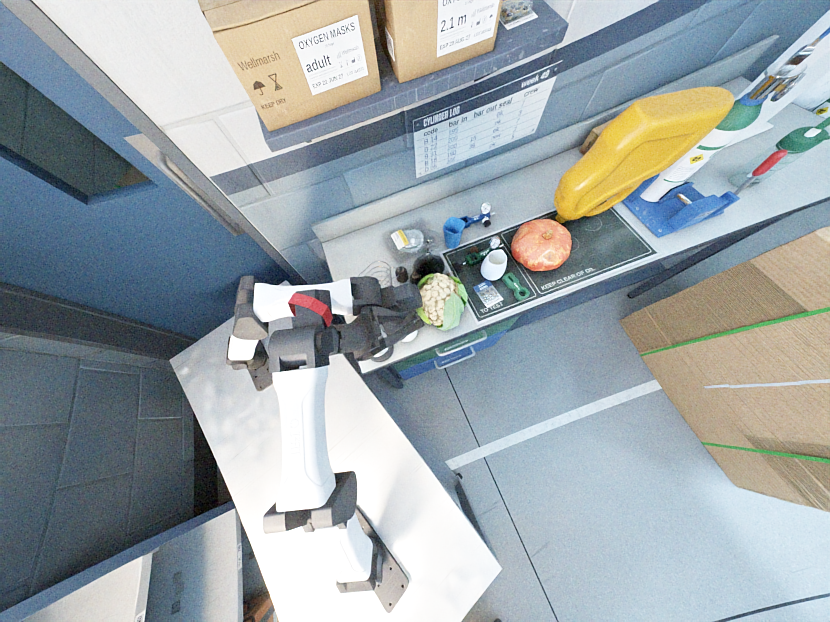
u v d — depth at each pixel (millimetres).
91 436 1134
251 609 1155
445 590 619
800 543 1294
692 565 1282
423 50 501
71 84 639
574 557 1312
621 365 1599
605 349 1640
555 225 837
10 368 1021
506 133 926
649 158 717
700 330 1274
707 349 1269
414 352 832
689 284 1741
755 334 1104
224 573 1027
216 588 1015
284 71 456
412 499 684
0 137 1317
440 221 1010
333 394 802
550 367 1630
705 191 940
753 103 697
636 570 1285
